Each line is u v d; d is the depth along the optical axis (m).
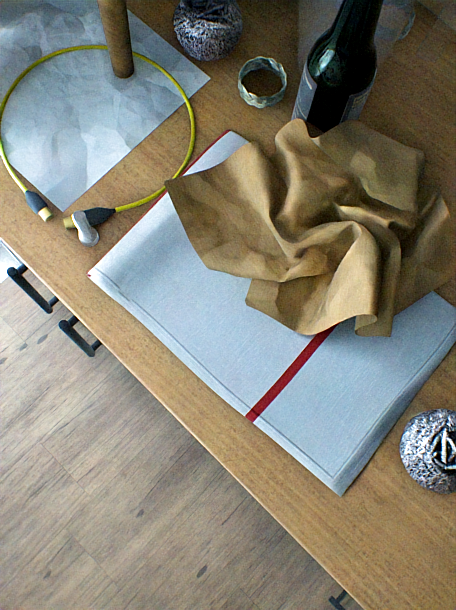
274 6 0.681
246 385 0.561
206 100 0.645
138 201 0.603
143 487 1.394
